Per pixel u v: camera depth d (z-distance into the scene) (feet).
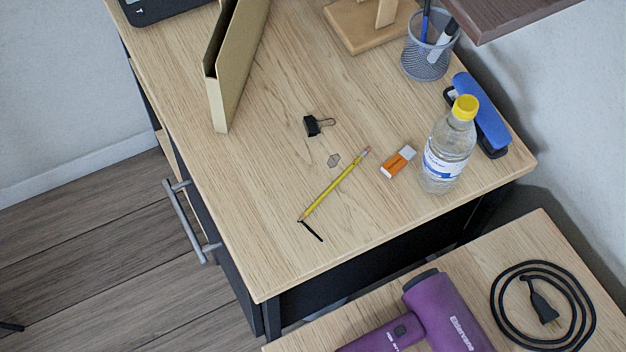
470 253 3.537
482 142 3.657
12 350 5.731
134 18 3.945
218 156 3.615
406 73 3.863
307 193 3.527
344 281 4.190
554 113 3.570
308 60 3.910
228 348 5.767
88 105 5.719
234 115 3.733
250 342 5.793
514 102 3.862
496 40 3.769
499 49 3.779
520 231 3.599
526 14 2.236
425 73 3.873
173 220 6.284
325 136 3.684
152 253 6.135
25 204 6.328
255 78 3.846
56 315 5.868
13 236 6.184
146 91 5.081
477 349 3.066
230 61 3.375
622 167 3.272
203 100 3.773
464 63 4.179
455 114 2.983
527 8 2.246
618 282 3.699
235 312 5.906
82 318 5.859
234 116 3.730
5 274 6.023
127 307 5.909
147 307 5.912
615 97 3.114
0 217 6.265
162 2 4.002
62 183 6.403
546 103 3.596
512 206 4.384
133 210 6.322
